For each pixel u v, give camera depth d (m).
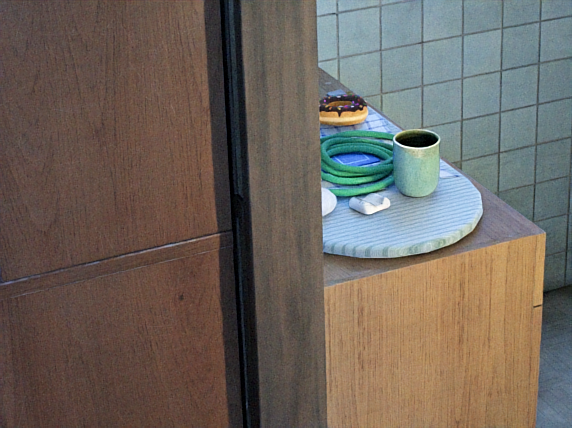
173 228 2.186
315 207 2.211
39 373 2.188
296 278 2.247
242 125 2.120
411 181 2.557
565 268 3.871
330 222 2.510
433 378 2.538
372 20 3.336
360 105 2.860
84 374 2.221
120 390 2.259
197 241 2.207
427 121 3.506
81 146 2.073
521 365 2.611
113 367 2.238
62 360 2.196
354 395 2.480
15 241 2.088
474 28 3.457
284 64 2.094
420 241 2.440
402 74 3.425
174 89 2.098
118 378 2.249
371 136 2.809
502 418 2.643
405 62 3.416
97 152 2.087
